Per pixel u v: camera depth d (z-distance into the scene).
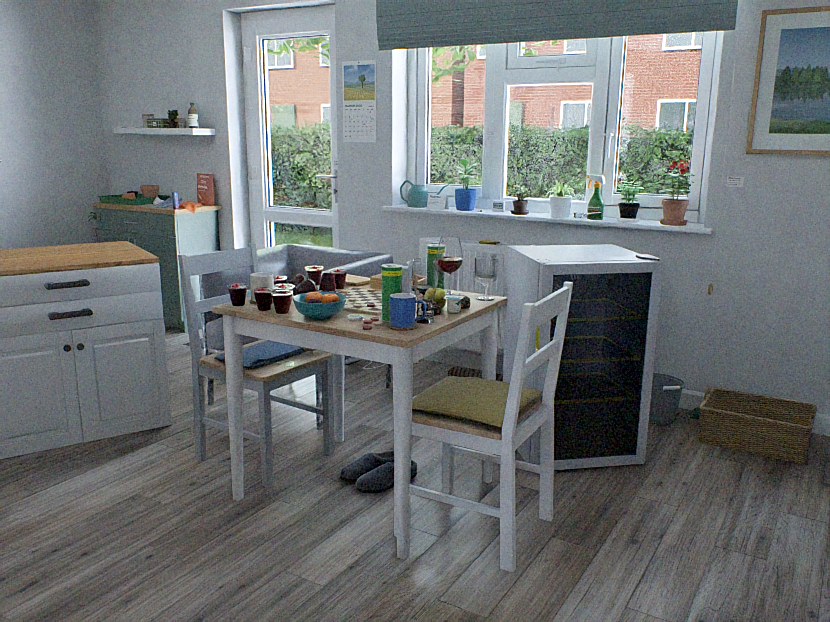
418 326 2.306
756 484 2.888
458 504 2.349
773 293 3.374
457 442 2.300
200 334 4.934
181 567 2.307
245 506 2.684
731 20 3.182
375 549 2.416
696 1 3.228
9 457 3.067
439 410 2.334
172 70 5.059
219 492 2.787
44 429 3.113
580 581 2.253
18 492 2.773
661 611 2.115
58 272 3.020
